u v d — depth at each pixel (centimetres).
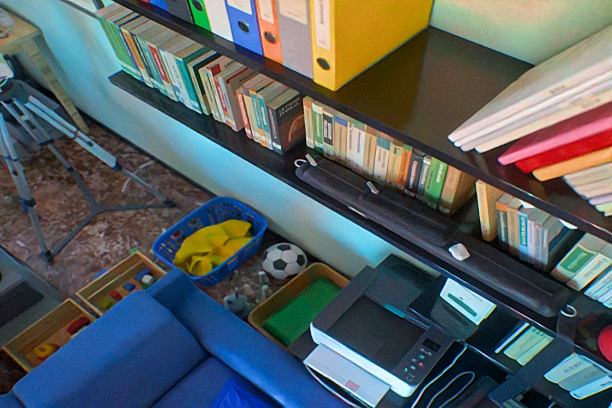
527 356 141.7
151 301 181.7
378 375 174.1
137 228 302.1
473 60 105.6
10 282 229.2
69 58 284.7
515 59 105.4
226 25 108.4
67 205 313.7
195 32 114.2
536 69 95.5
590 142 74.6
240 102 139.4
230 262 277.9
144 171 327.4
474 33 107.7
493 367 183.1
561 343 116.1
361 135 128.3
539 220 112.1
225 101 144.1
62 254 293.4
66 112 361.3
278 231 286.1
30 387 167.9
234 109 146.9
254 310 251.9
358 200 131.2
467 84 101.5
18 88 219.5
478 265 120.9
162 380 203.3
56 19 252.0
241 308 254.1
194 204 311.0
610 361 111.2
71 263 289.8
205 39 113.1
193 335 206.4
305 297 262.6
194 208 309.2
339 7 85.2
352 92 101.3
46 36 280.8
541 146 80.5
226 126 156.1
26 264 279.6
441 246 124.4
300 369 196.9
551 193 85.5
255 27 102.6
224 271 271.2
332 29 88.5
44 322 252.7
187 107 161.5
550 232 112.7
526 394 177.4
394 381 167.8
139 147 330.4
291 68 105.7
